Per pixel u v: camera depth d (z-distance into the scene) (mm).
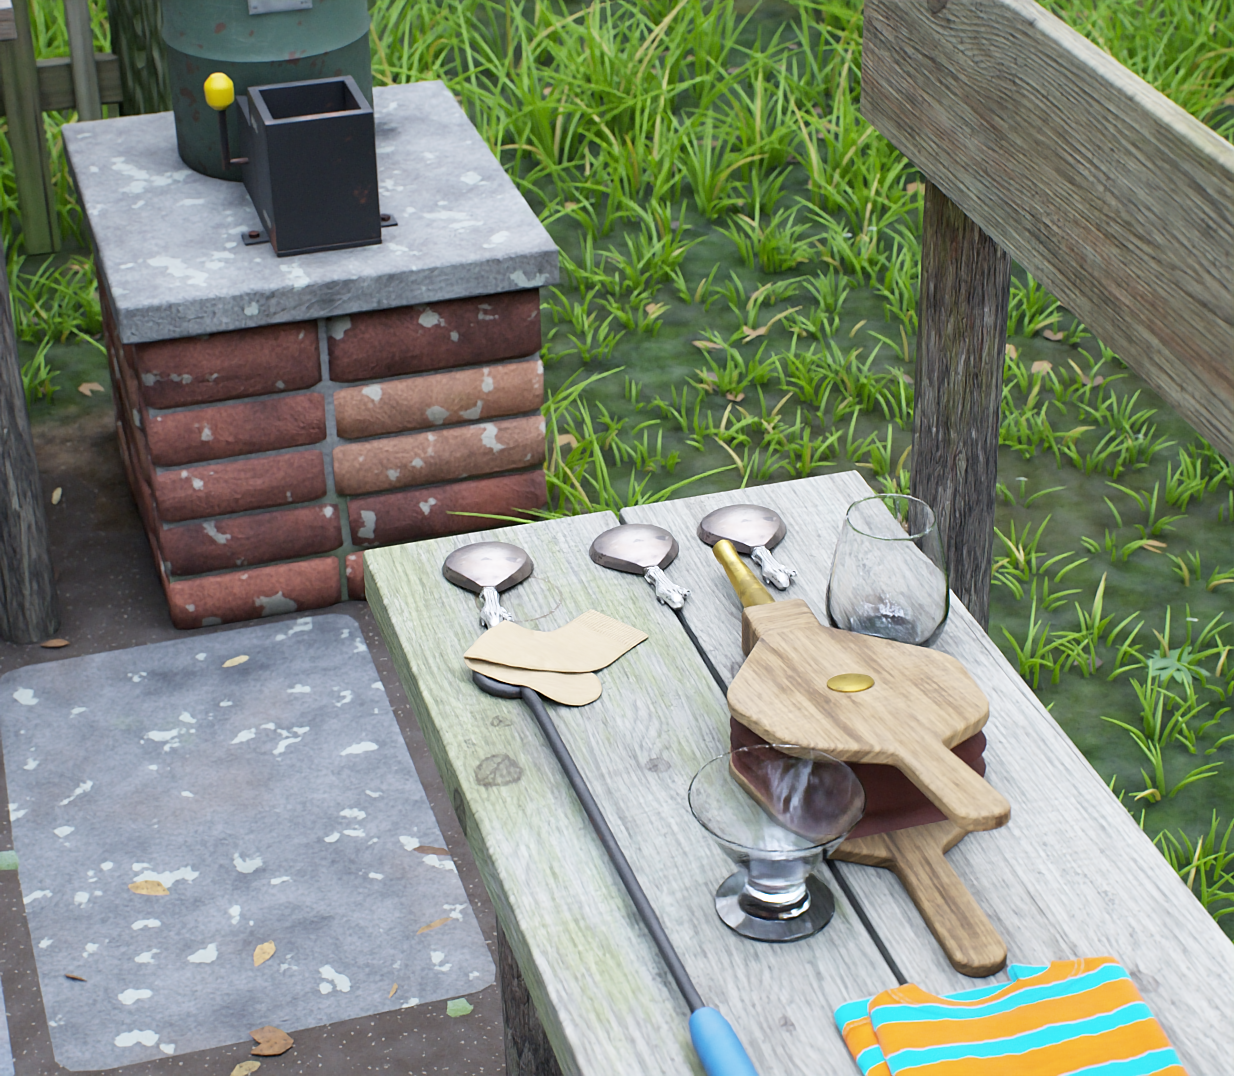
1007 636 2949
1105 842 1658
